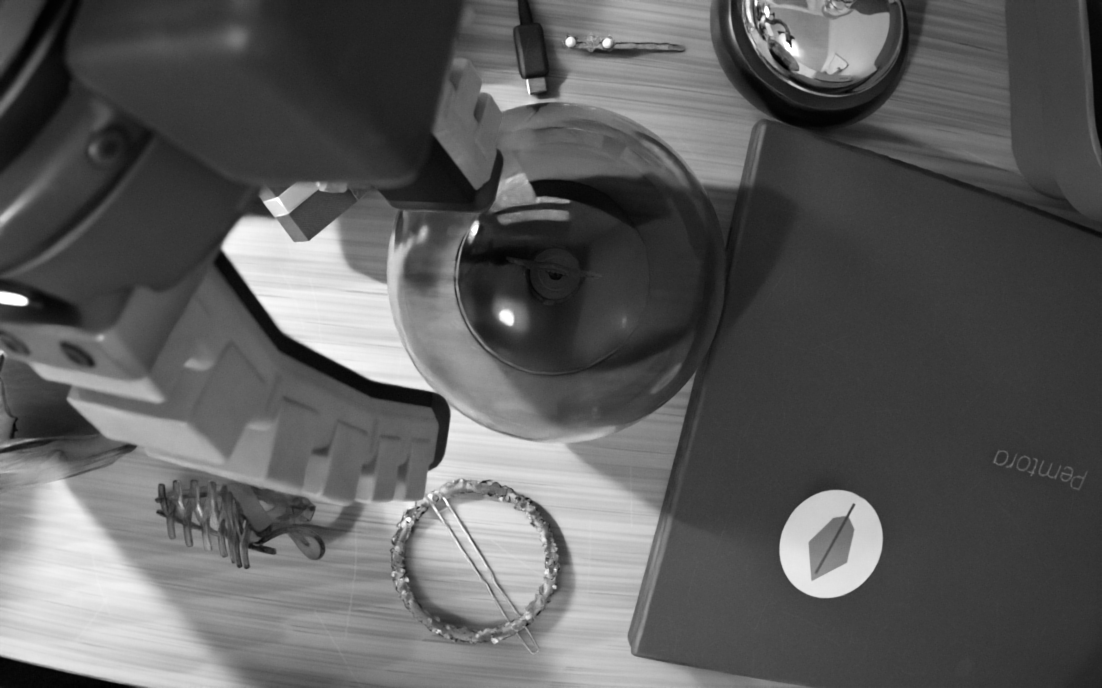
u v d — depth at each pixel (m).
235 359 0.105
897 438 0.358
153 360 0.090
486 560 0.375
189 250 0.087
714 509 0.355
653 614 0.355
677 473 0.363
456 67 0.153
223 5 0.054
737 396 0.354
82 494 0.366
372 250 0.369
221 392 0.104
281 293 0.368
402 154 0.072
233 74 0.057
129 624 0.369
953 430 0.359
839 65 0.337
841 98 0.353
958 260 0.357
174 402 0.101
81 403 0.106
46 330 0.087
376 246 0.369
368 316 0.370
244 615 0.371
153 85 0.061
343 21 0.061
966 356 0.358
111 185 0.074
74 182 0.071
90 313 0.086
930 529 0.359
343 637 0.373
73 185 0.071
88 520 0.367
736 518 0.356
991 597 0.362
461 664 0.375
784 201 0.353
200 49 0.056
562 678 0.377
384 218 0.369
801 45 0.335
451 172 0.157
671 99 0.373
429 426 0.156
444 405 0.161
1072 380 0.361
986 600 0.362
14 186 0.070
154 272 0.087
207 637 0.370
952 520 0.360
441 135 0.151
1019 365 0.359
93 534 0.367
